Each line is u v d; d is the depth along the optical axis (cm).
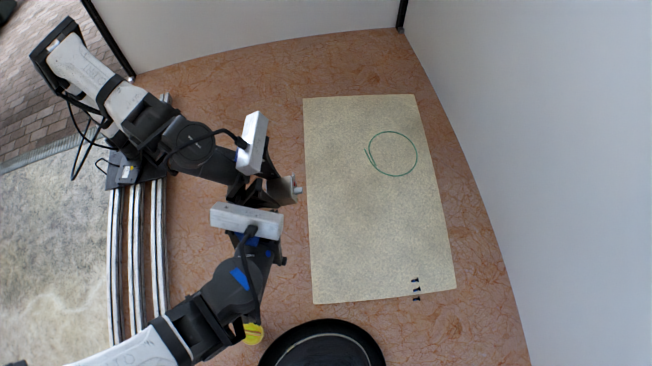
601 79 32.5
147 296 64.9
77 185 155.0
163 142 40.5
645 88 25.5
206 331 35.1
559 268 48.0
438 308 63.9
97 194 152.4
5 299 123.8
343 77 90.6
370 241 70.1
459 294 65.0
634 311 30.3
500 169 64.1
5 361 108.1
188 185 76.6
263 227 37.0
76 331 120.9
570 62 37.5
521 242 59.8
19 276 130.5
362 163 78.2
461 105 75.5
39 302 125.3
